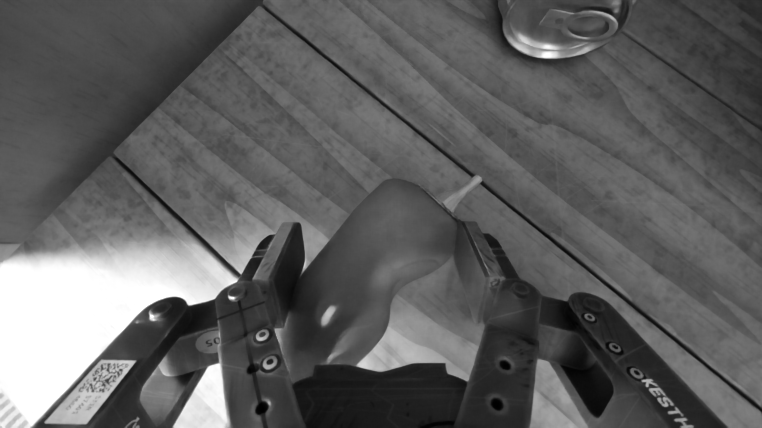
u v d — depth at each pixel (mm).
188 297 169
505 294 91
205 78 187
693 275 166
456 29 189
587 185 174
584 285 166
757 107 178
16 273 173
